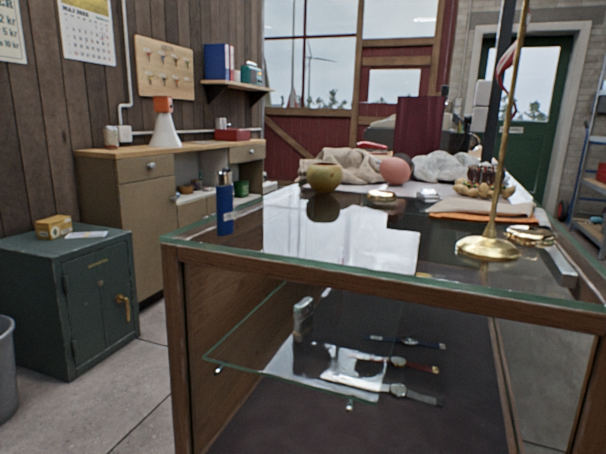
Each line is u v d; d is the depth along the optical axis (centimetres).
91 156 189.6
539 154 485.6
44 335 158.5
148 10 227.4
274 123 600.6
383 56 528.3
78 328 161.1
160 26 237.6
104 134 197.4
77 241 164.9
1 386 135.3
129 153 192.1
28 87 169.3
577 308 34.1
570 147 450.3
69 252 152.8
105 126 196.6
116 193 190.0
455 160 99.1
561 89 461.5
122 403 150.1
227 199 48.0
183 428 54.9
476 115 136.4
